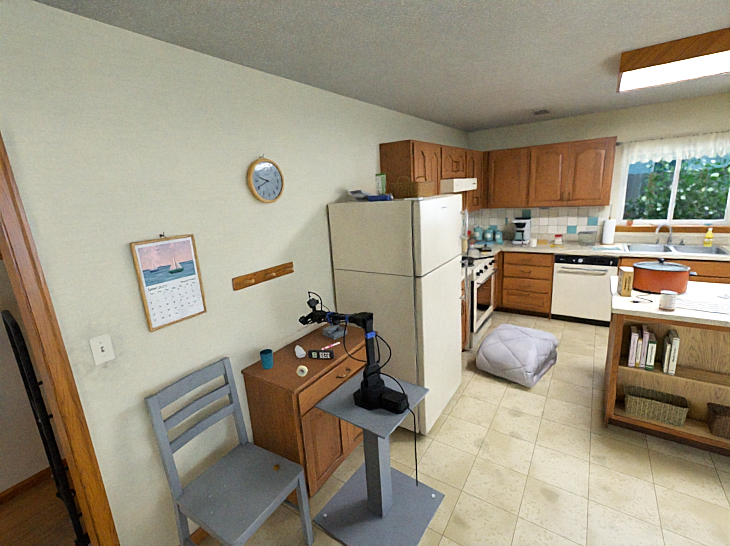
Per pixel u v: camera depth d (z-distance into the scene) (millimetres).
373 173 2955
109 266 1401
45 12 1198
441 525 1835
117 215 1411
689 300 2258
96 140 1336
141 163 1468
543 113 3825
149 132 1485
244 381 1991
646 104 3764
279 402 1843
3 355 2122
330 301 2602
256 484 1610
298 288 2306
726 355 2154
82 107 1294
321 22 1419
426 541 1759
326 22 1421
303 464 1883
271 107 2007
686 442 2265
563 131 4266
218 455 1896
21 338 1569
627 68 2043
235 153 1834
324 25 1446
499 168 4464
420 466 2218
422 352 2281
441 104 3034
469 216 5134
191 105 1624
